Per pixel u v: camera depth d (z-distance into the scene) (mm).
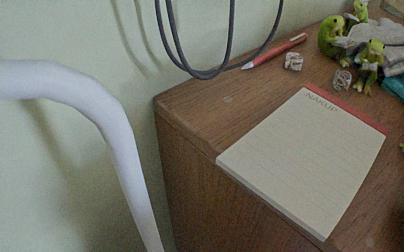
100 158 284
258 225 244
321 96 280
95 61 223
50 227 279
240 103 283
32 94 104
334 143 232
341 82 317
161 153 345
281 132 242
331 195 194
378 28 349
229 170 217
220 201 280
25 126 203
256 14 333
